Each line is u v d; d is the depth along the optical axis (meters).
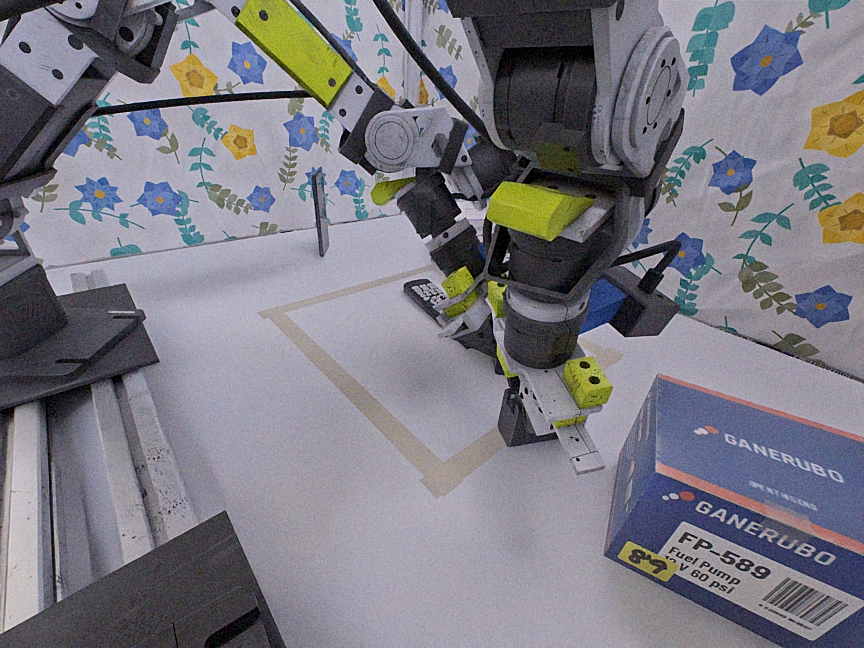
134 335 0.422
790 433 0.271
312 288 0.656
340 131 0.900
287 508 0.307
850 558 0.200
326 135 0.882
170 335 0.507
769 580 0.229
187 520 0.253
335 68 0.313
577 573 0.278
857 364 0.518
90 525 0.285
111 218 0.689
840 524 0.210
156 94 0.657
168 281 0.644
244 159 0.788
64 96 0.287
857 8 0.426
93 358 0.374
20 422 0.315
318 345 0.509
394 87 0.936
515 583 0.270
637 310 0.288
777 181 0.518
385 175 1.028
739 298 0.591
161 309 0.563
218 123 0.734
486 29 0.157
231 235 0.833
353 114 0.338
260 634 0.190
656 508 0.246
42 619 0.197
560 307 0.248
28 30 0.262
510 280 0.259
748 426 0.274
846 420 0.446
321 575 0.266
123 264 0.691
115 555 0.269
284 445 0.362
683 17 0.541
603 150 0.167
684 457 0.245
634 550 0.272
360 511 0.309
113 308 0.469
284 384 0.437
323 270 0.726
